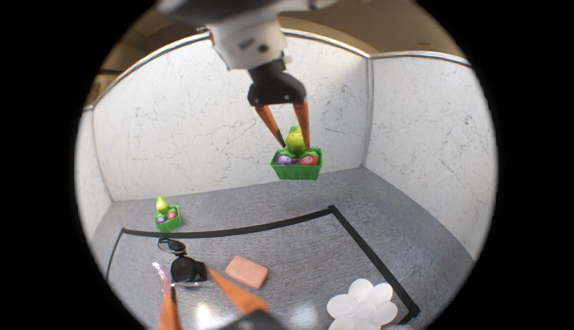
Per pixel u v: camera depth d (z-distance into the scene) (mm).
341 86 546
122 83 171
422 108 332
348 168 766
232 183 591
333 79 522
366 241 324
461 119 144
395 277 188
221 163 540
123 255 134
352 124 651
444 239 197
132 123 301
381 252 276
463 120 135
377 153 668
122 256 127
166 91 332
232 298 78
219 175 557
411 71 304
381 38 1126
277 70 159
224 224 402
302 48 424
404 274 183
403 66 332
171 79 319
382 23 699
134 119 301
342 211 455
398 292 144
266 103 210
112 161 284
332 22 1129
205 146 489
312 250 324
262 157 586
